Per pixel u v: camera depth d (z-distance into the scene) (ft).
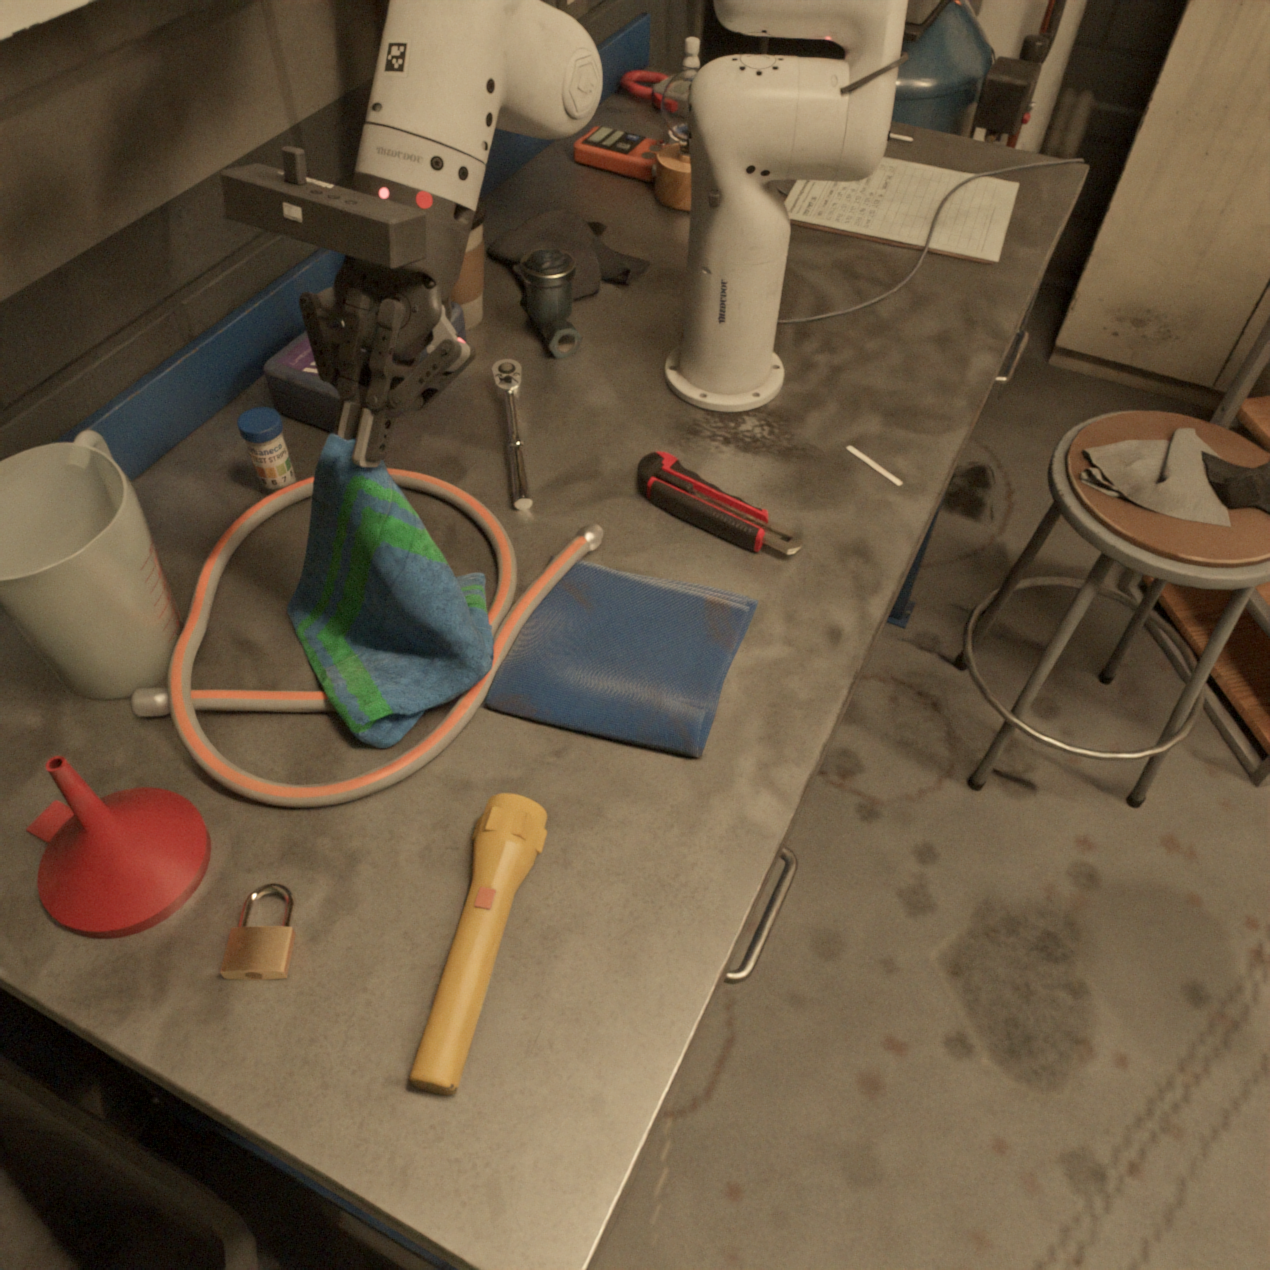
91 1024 2.117
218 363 3.337
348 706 2.518
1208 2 6.523
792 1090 4.889
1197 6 6.561
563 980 2.198
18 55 2.468
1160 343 8.107
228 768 2.436
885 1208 4.573
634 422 3.431
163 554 2.989
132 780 2.495
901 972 5.275
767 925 2.679
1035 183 4.589
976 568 7.166
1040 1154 4.731
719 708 2.673
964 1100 4.877
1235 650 6.449
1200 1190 4.648
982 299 3.965
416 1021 2.136
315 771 2.523
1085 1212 4.580
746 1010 5.131
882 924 5.443
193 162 3.038
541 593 2.837
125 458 3.130
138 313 3.054
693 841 2.421
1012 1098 4.887
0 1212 3.689
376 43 3.552
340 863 2.364
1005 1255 4.465
